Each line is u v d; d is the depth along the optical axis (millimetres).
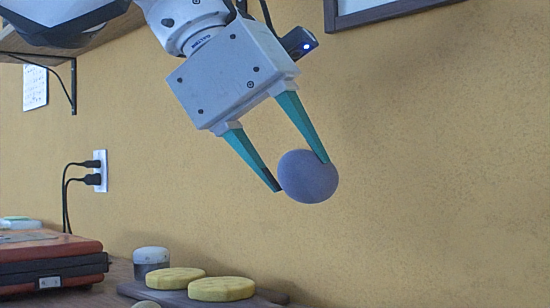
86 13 535
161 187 1072
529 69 526
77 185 1406
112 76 1237
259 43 536
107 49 1259
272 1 815
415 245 631
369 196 682
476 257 572
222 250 920
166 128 1054
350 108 704
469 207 579
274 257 820
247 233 868
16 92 1832
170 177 1045
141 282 850
